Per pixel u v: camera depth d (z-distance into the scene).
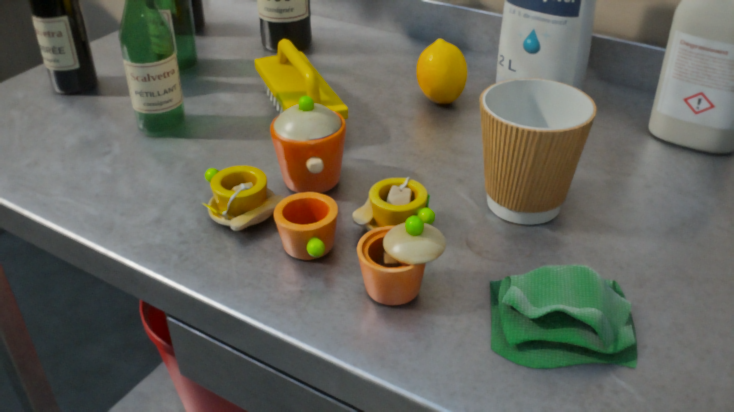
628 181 0.739
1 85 0.937
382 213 0.643
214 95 0.904
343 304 0.592
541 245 0.654
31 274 1.964
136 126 0.841
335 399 0.613
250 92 0.910
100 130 0.834
